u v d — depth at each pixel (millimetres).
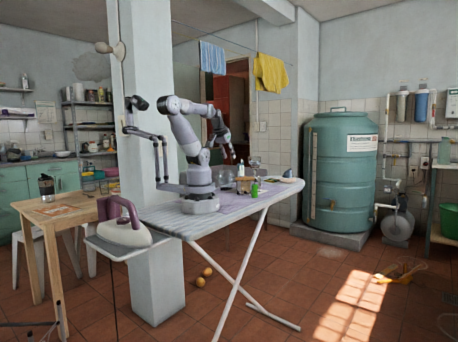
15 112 2943
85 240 796
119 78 1437
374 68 2818
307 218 2742
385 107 2798
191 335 1492
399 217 2455
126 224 799
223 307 1726
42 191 1630
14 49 2987
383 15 2700
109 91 3762
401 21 2610
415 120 2550
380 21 2724
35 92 3180
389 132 2804
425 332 1462
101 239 798
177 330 1531
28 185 2806
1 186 2626
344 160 2464
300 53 2775
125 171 1519
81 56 3555
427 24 2485
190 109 907
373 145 2491
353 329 1504
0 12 2618
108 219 854
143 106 1154
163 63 1465
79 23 2970
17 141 2998
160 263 1553
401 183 2793
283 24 2756
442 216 2286
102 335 1499
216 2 2565
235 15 2879
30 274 1729
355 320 1575
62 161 3028
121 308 1729
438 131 2537
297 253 2447
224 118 5666
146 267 1511
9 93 2985
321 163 2568
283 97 2897
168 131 1529
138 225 764
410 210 2770
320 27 3116
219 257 2407
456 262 2196
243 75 5863
